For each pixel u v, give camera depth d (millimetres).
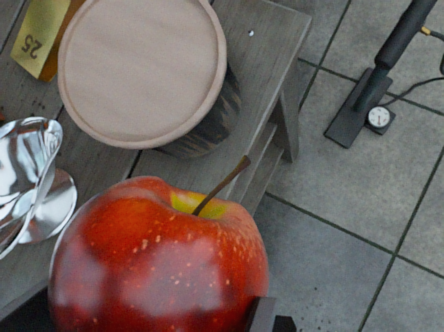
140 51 246
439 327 1055
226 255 111
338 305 1113
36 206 322
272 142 924
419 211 1096
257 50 350
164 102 239
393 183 1119
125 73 246
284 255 1159
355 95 1152
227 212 136
